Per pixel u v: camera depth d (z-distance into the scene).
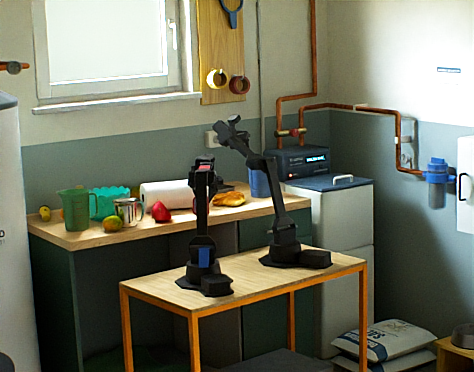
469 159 4.036
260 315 4.249
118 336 4.551
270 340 4.306
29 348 3.650
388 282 4.895
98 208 3.962
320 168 4.774
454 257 4.479
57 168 4.233
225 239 4.195
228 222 4.153
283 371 3.860
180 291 3.487
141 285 3.576
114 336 4.538
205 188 3.576
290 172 4.671
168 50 4.533
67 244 3.679
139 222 3.949
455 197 4.416
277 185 3.821
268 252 3.987
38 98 4.195
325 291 4.523
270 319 4.286
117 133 4.378
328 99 5.061
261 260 3.836
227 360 4.340
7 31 3.996
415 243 4.686
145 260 4.572
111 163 4.385
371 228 4.632
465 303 4.462
